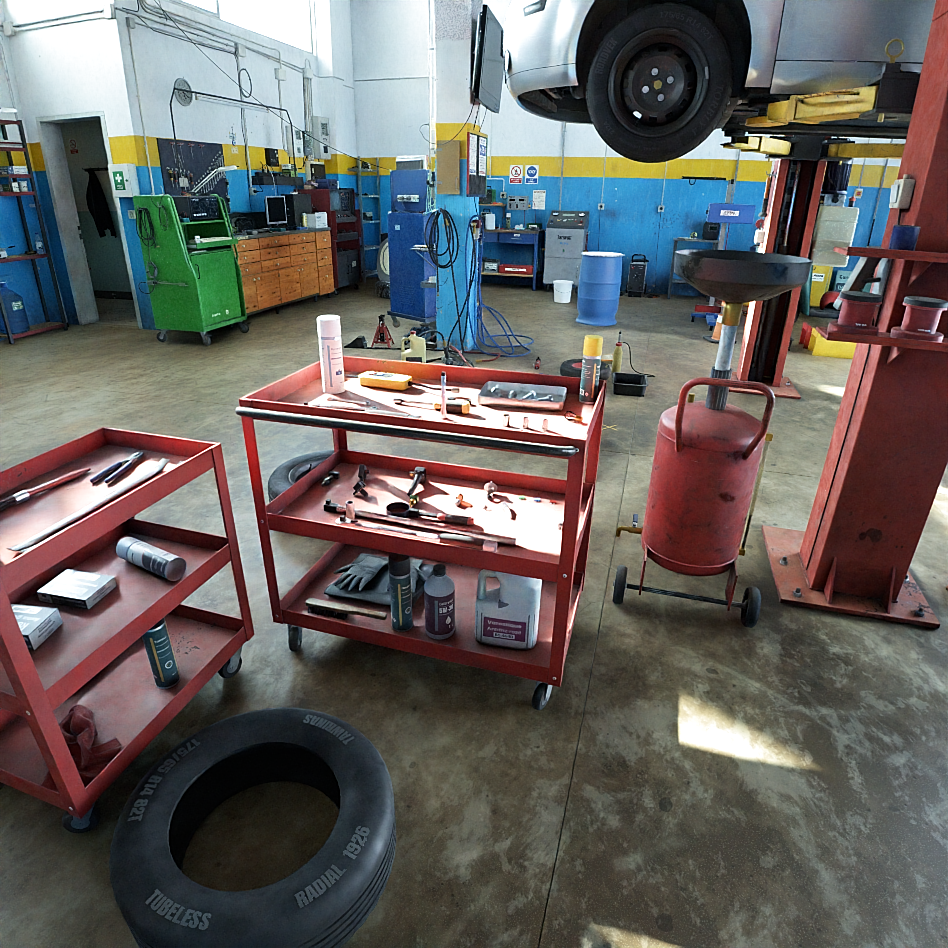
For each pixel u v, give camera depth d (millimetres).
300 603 1969
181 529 1730
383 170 9572
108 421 3827
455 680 1830
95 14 5160
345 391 1813
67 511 1326
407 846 1350
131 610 1466
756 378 4753
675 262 1811
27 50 5489
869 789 1476
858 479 2028
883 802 1441
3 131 5599
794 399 4428
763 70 2224
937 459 1926
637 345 5916
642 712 1719
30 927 1151
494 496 1941
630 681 1831
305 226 7585
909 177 1730
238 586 1722
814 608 2158
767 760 1565
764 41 2173
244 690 1774
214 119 6505
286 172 7738
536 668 1656
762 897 1241
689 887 1265
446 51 4594
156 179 5885
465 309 5394
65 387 4493
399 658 1913
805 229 4160
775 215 4181
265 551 1773
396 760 1563
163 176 5941
